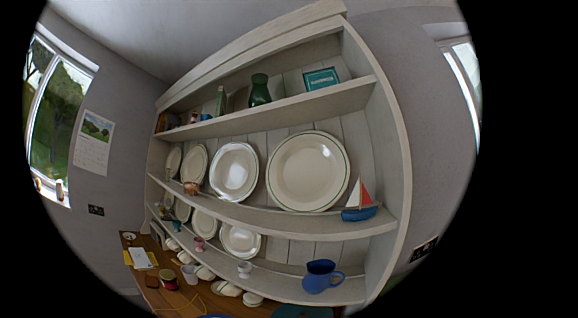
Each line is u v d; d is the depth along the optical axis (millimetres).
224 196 430
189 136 669
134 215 484
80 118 353
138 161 710
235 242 332
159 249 349
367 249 112
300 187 328
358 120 323
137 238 341
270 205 374
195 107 908
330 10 290
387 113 167
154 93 974
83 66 434
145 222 503
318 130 393
